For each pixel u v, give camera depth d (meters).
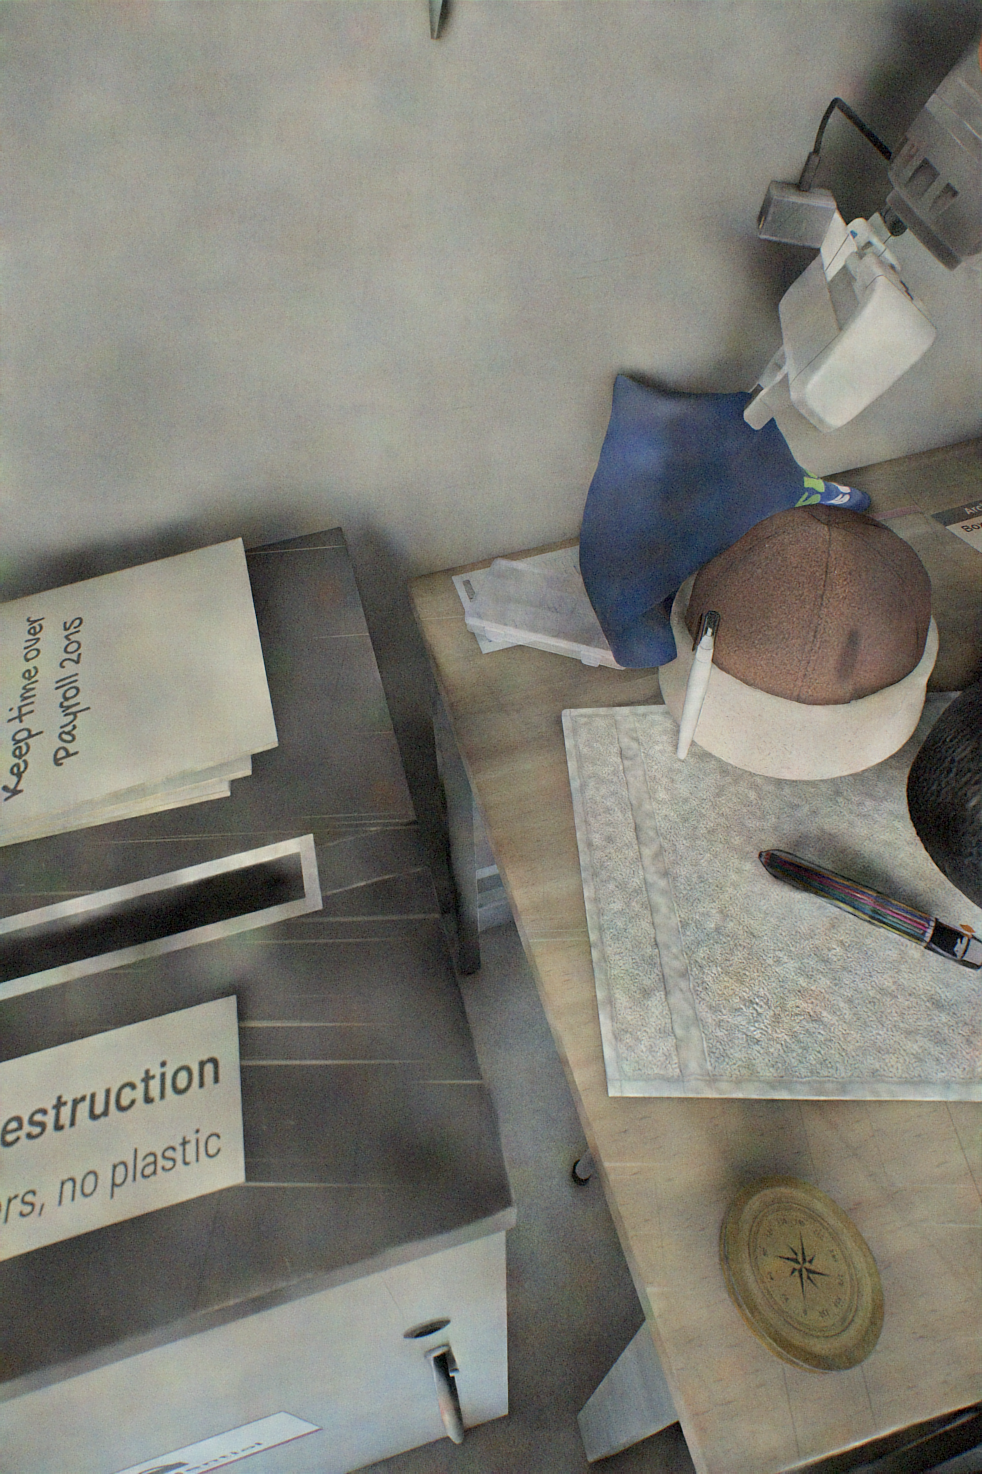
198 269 0.610
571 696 0.690
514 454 0.786
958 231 0.441
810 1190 0.401
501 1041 1.248
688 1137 0.443
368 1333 0.387
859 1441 0.355
